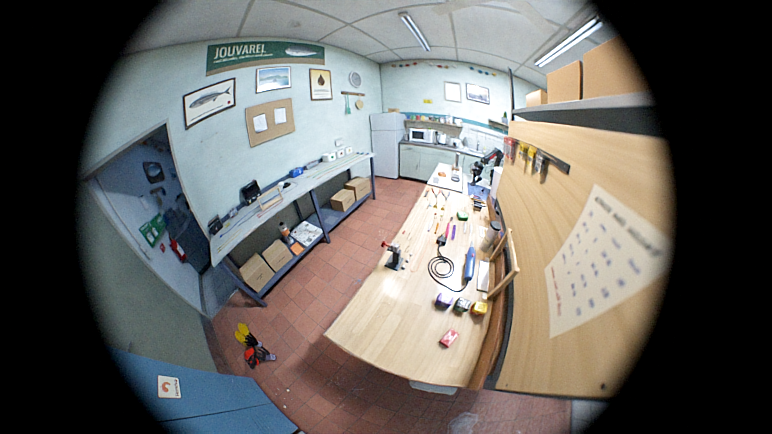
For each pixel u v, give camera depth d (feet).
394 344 1.054
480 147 7.478
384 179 10.656
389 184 9.925
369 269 4.782
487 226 2.316
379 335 1.155
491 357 0.494
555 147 0.452
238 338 1.766
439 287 1.557
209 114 1.268
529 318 0.452
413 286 1.625
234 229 2.669
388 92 8.468
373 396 1.312
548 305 0.299
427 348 0.956
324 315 3.407
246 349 1.605
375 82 7.673
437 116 7.961
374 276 1.791
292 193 3.965
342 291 4.115
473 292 1.384
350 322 1.289
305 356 2.193
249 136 3.084
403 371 0.768
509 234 1.256
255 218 3.028
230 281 3.675
